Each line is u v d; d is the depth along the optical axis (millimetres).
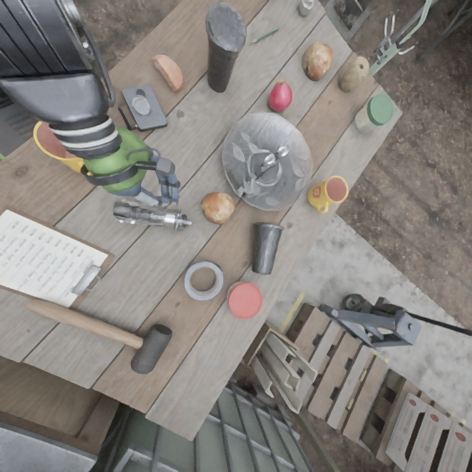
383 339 1499
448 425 1460
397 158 1958
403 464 1507
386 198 1911
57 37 177
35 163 514
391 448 1589
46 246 510
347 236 1766
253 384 1473
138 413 729
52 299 510
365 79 824
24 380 582
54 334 514
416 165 2025
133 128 566
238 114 668
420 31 2056
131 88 560
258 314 667
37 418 527
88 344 532
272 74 708
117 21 1307
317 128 756
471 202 2220
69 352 521
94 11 1276
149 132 589
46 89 199
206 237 624
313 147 749
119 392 549
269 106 701
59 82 202
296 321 1571
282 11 724
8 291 493
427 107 2075
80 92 209
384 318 1342
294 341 1432
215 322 625
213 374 619
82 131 221
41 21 169
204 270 620
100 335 510
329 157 769
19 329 497
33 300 487
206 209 587
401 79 1986
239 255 654
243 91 675
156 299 578
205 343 614
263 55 700
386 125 851
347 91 799
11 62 179
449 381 2030
